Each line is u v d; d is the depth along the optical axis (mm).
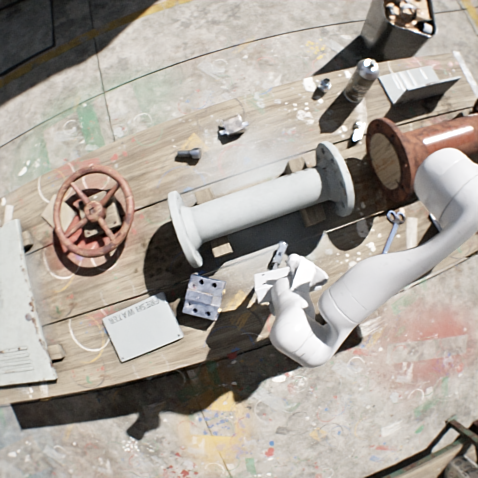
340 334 459
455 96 944
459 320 1616
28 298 863
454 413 1563
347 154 931
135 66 1778
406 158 699
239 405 1603
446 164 357
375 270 419
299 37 1775
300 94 950
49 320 905
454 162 353
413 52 1423
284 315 502
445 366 1592
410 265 389
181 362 891
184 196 929
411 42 1342
